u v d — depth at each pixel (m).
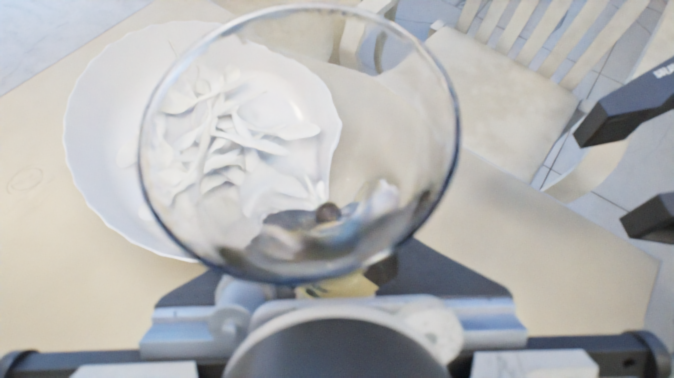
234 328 0.086
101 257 0.358
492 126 0.855
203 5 0.539
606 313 0.353
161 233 0.360
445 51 0.968
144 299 0.341
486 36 0.971
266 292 0.100
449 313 0.081
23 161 0.405
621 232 1.206
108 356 0.097
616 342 0.099
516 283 0.363
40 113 0.436
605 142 0.163
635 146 1.375
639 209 0.136
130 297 0.341
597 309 0.354
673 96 0.151
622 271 0.373
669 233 0.141
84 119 0.377
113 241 0.366
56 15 0.515
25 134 0.421
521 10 0.883
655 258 0.381
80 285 0.345
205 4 0.541
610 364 0.097
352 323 0.073
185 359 0.095
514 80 0.928
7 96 0.446
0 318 0.329
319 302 0.086
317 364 0.062
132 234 0.316
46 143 0.417
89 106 0.387
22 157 0.407
